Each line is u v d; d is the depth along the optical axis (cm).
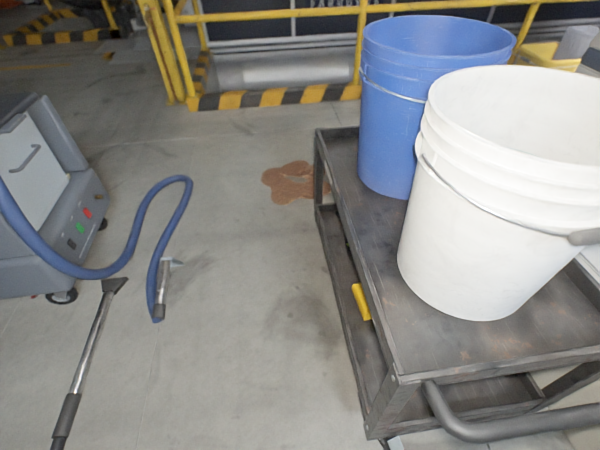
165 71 222.7
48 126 112.2
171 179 169.4
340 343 107.9
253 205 158.2
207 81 273.3
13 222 82.1
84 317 116.4
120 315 116.7
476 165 39.5
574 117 52.9
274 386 98.6
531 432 43.2
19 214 82.5
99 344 109.1
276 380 99.9
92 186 127.7
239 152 192.5
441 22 77.9
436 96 50.3
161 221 151.3
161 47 215.2
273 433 89.9
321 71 364.6
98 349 107.9
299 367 102.6
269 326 112.7
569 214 38.0
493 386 83.0
